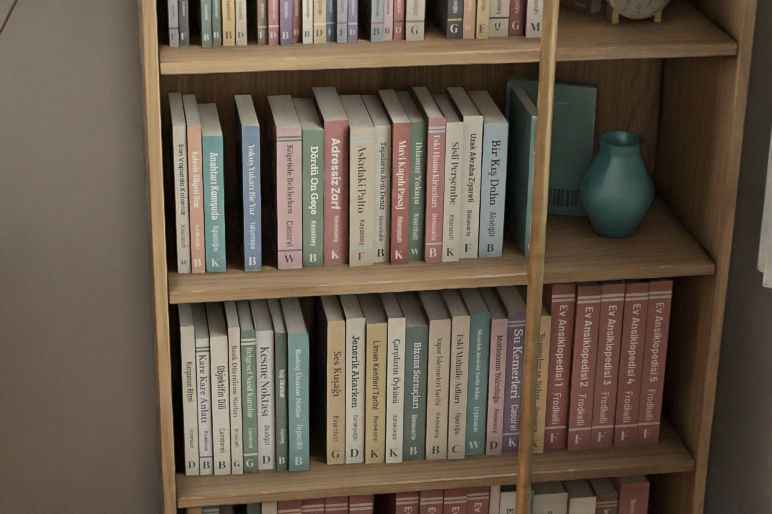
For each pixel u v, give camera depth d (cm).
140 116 249.6
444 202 234.1
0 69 243.4
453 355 244.1
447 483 246.4
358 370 243.6
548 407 251.4
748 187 263.2
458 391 246.7
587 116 247.2
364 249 235.0
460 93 240.0
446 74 252.7
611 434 254.2
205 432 243.3
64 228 254.8
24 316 259.5
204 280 230.8
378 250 236.5
